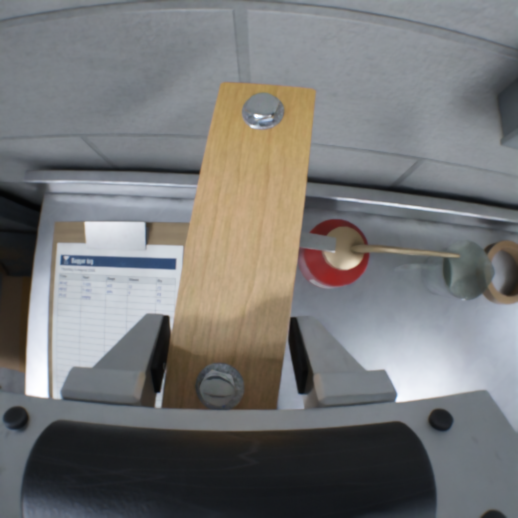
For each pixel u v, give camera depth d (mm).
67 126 360
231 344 115
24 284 984
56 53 228
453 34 183
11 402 70
